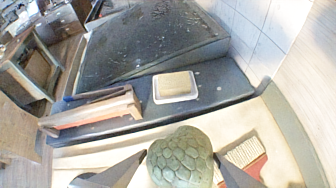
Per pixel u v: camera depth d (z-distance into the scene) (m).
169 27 0.563
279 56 0.316
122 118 0.406
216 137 0.346
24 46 1.165
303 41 0.235
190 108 0.404
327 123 0.204
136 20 0.702
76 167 0.307
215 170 0.286
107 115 0.382
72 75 0.679
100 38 0.736
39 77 1.535
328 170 0.189
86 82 0.551
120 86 0.447
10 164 1.079
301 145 0.252
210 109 0.427
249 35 0.417
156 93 0.433
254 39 0.399
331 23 0.151
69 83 0.637
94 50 0.680
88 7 3.049
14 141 0.872
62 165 0.310
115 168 0.111
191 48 0.457
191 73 0.456
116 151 0.331
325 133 0.210
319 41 0.193
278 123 0.335
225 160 0.140
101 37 0.739
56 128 0.374
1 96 0.829
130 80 0.490
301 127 0.257
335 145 0.179
